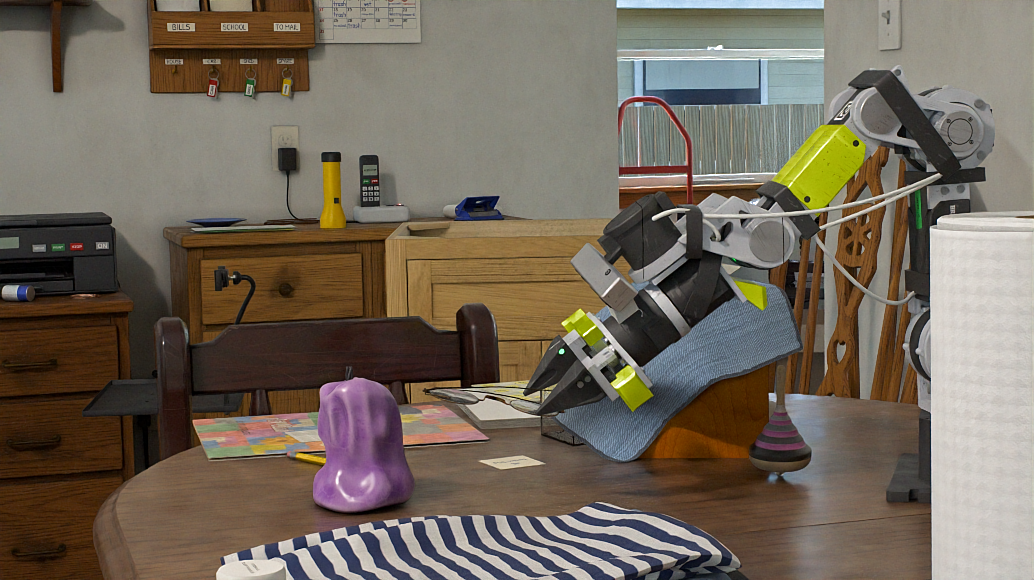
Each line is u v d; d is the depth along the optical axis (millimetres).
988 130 1502
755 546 1346
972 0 2725
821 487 1556
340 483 1488
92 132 4146
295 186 4315
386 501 1486
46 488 3579
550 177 4528
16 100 4084
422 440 1806
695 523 1425
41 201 4123
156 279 4226
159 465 1717
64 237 3691
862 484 1565
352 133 4349
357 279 3968
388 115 4374
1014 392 963
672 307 1482
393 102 4376
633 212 1478
